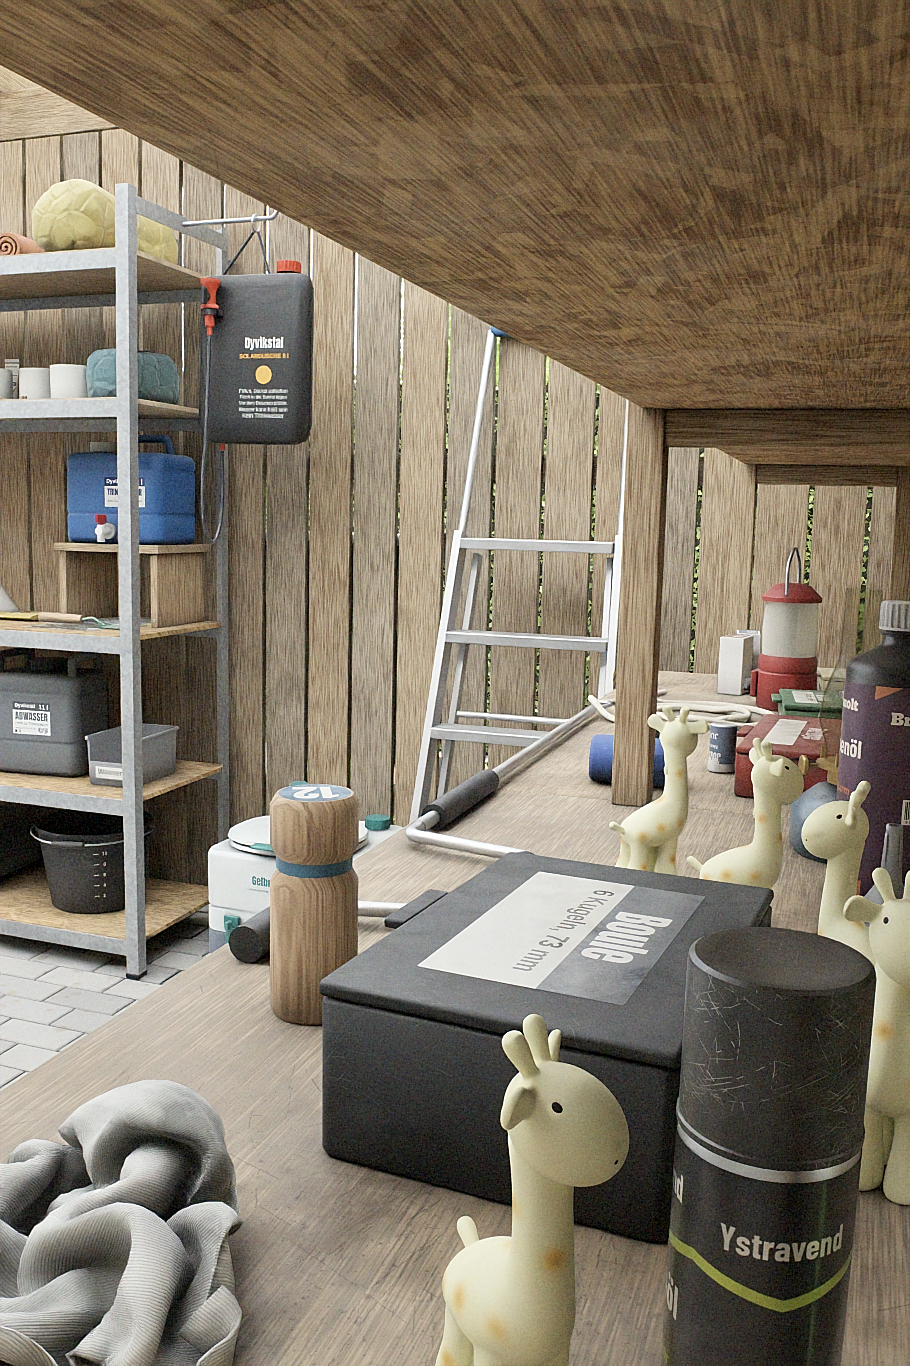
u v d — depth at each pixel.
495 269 0.554
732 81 0.307
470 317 2.922
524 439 2.919
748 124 0.341
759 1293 0.305
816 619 1.950
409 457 3.023
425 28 0.279
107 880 3.053
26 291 3.162
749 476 2.293
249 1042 0.687
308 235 3.037
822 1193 0.302
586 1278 0.478
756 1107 0.299
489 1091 0.523
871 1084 0.525
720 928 0.638
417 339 2.975
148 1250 0.424
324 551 3.134
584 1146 0.339
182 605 3.085
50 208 2.717
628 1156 0.500
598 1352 0.434
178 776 3.098
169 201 3.149
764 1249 0.303
